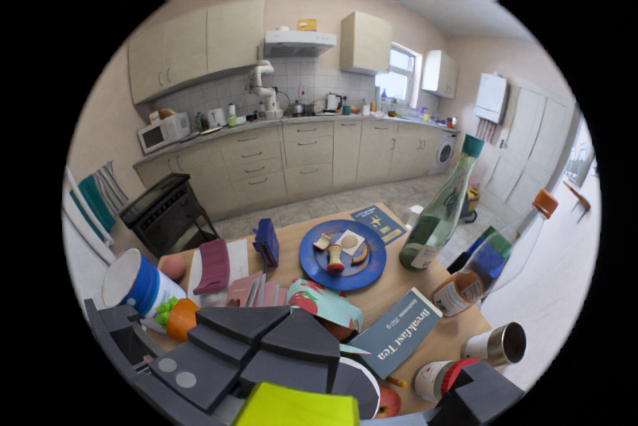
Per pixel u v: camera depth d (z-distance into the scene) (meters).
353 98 1.699
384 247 0.356
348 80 1.522
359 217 0.462
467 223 1.488
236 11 0.467
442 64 1.354
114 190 0.423
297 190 1.602
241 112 1.339
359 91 1.658
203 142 0.942
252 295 0.203
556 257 0.183
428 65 1.510
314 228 0.401
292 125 1.180
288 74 1.268
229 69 0.848
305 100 1.530
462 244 1.271
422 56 1.478
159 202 0.561
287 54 1.078
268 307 0.076
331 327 0.185
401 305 0.196
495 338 0.109
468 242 1.286
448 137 2.010
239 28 0.603
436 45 1.352
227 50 0.704
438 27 1.079
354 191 1.947
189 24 0.351
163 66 0.487
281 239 0.391
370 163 1.748
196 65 0.661
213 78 0.961
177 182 0.656
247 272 0.310
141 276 0.125
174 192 0.656
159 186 0.662
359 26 0.882
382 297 0.278
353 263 0.327
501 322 0.271
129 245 0.566
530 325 0.128
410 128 1.631
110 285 0.081
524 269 0.404
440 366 0.121
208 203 1.260
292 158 1.368
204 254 0.305
